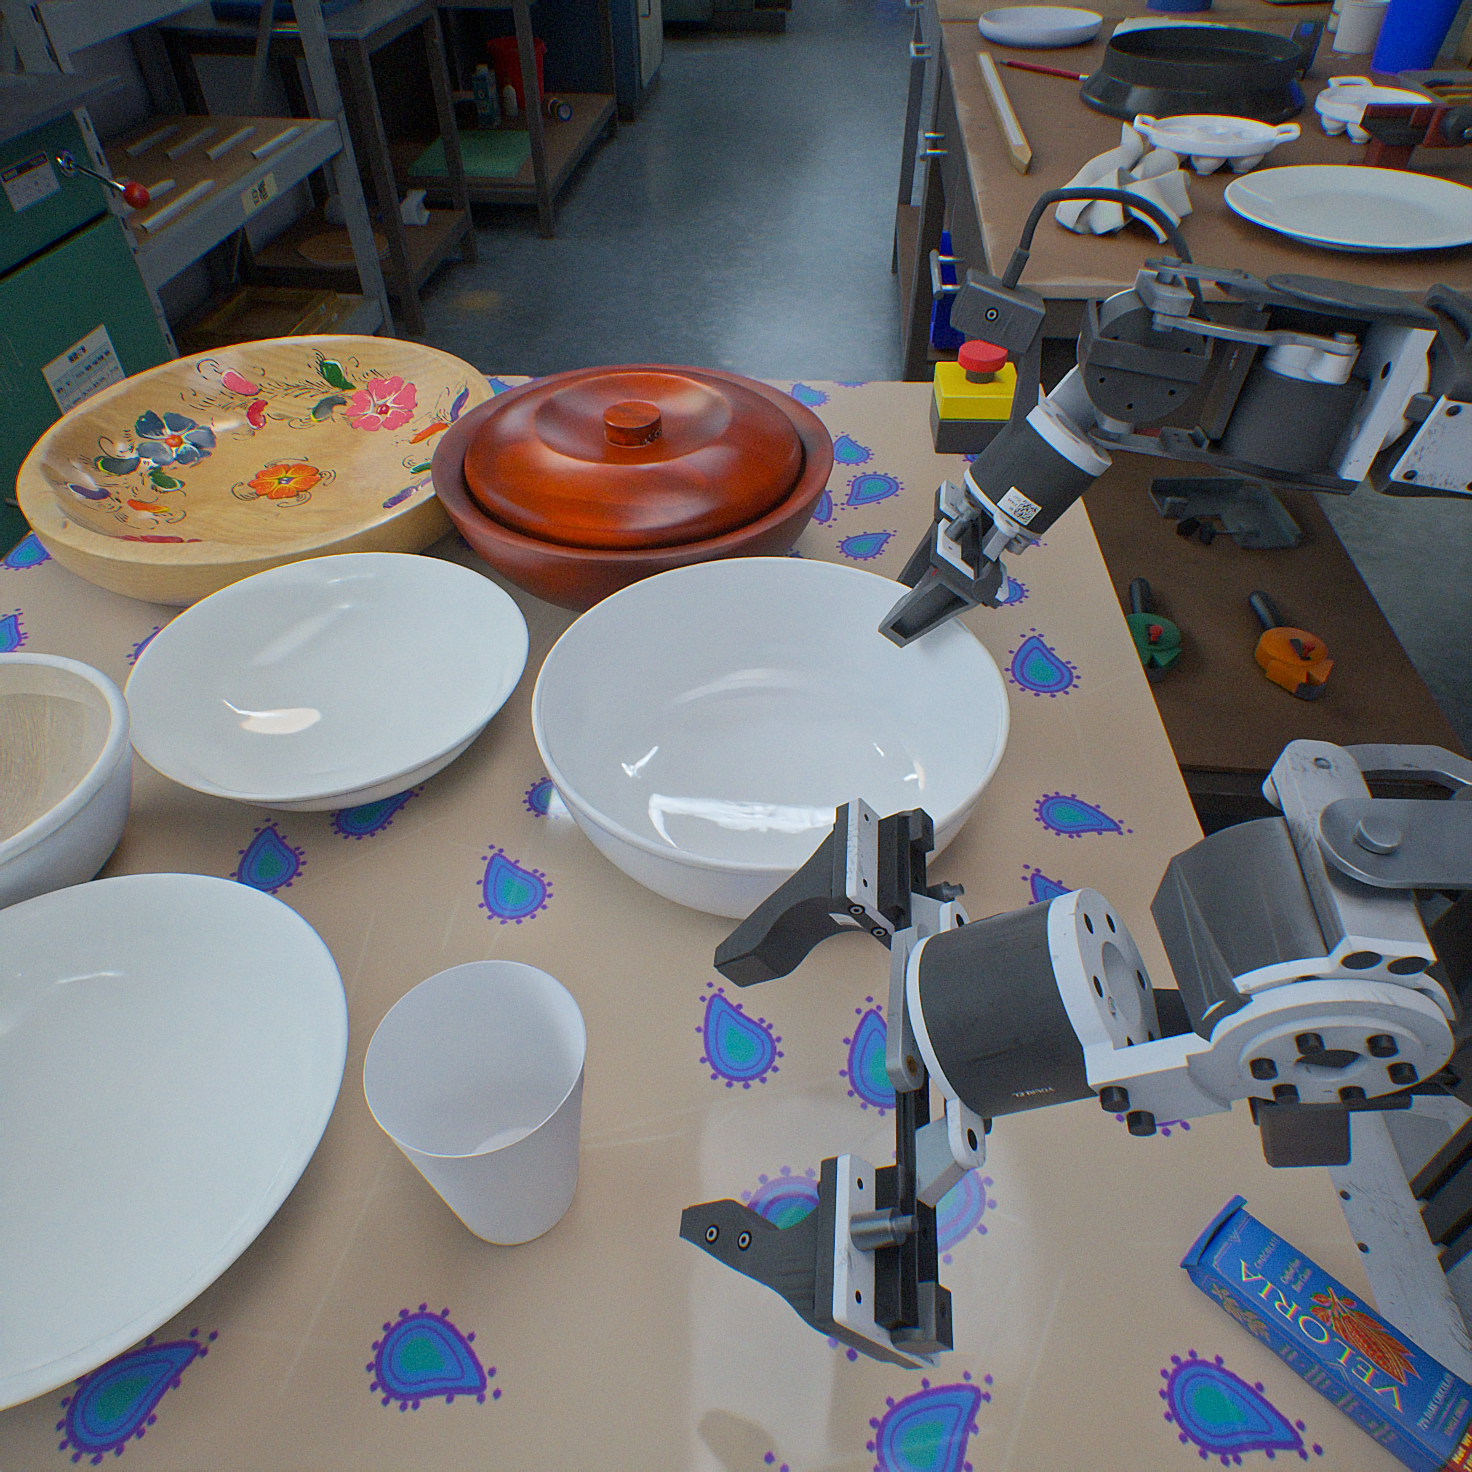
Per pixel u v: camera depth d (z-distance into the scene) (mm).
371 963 552
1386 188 1166
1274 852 270
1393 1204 747
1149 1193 462
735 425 727
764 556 699
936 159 2042
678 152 4400
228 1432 401
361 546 743
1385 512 2315
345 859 604
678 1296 433
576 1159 438
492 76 4036
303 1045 479
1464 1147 698
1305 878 261
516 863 601
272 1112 469
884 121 4717
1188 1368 413
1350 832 251
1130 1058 276
